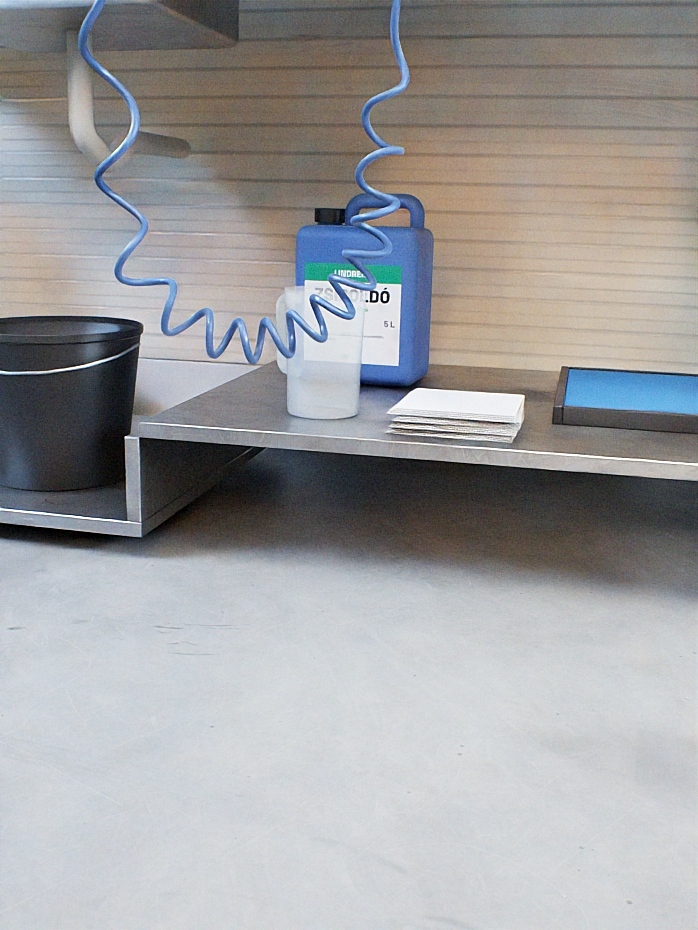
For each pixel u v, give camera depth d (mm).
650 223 1732
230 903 646
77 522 1284
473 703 923
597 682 969
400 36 1758
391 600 1164
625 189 1729
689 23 1646
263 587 1195
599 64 1693
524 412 1346
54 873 670
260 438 1199
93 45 1538
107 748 830
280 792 774
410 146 1798
